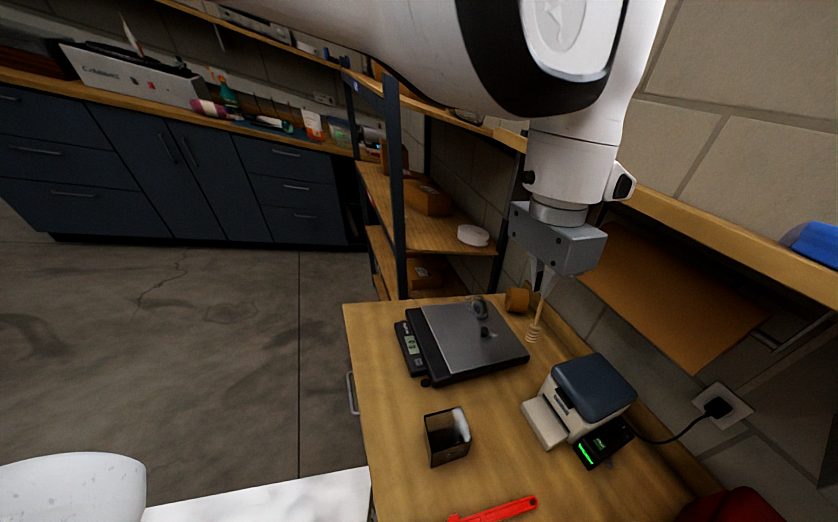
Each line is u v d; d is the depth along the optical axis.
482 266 1.378
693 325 0.443
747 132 0.431
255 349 1.450
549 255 0.264
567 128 0.190
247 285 1.782
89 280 1.460
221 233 1.890
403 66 0.181
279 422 1.215
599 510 0.507
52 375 1.090
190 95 1.522
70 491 0.210
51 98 1.255
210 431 1.110
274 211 1.956
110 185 1.509
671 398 0.627
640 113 0.568
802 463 0.448
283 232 2.071
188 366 1.278
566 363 0.607
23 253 1.462
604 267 0.575
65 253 1.542
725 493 0.489
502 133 0.564
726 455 0.548
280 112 2.004
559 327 0.902
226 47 1.643
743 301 0.404
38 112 1.262
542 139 0.203
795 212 0.402
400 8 0.147
